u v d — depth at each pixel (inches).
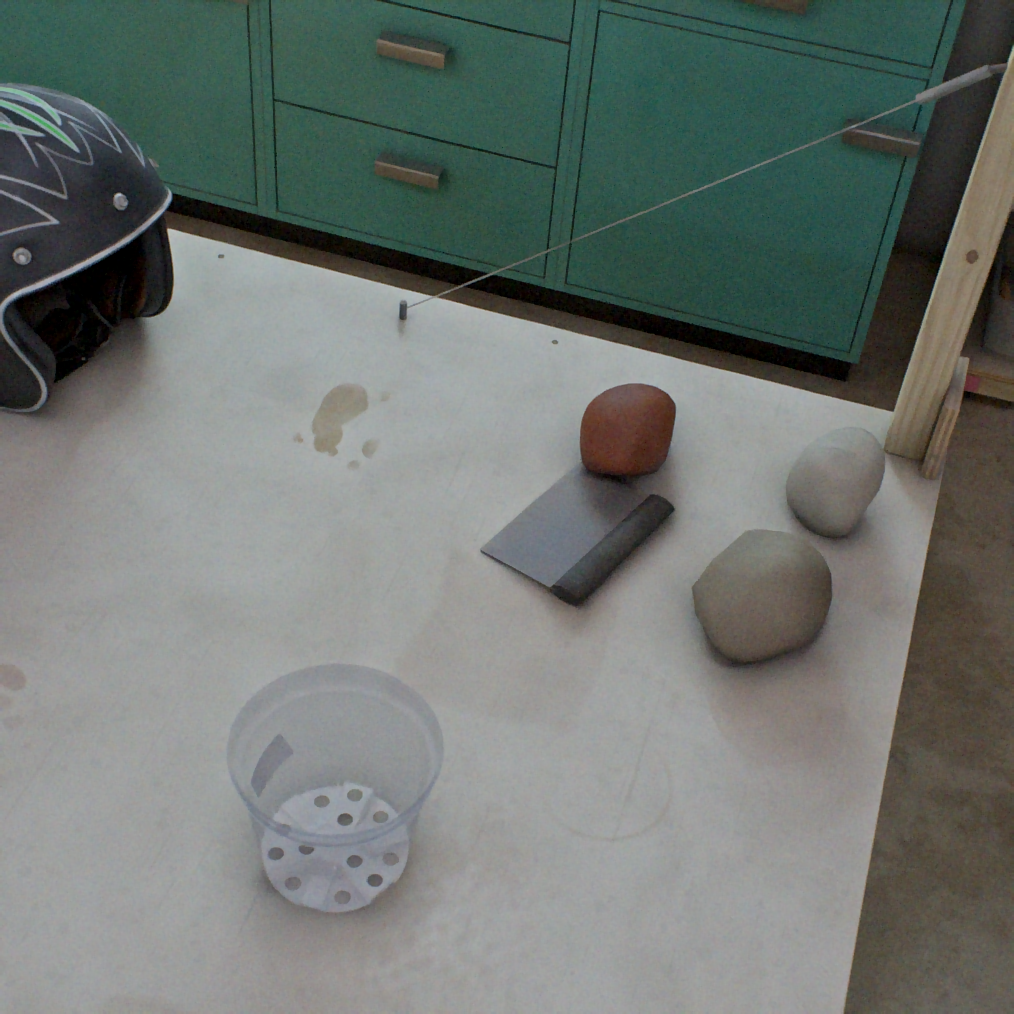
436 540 59.41
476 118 107.71
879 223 104.12
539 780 52.47
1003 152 54.83
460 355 66.66
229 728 53.02
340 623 56.38
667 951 48.65
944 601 102.41
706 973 48.26
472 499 60.99
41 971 46.89
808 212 105.06
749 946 48.97
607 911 49.40
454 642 56.15
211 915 48.40
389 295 69.01
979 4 114.00
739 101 101.42
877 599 58.98
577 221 110.63
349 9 105.27
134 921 48.12
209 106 113.45
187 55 111.26
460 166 110.52
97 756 51.95
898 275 125.48
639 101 103.41
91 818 50.39
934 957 85.22
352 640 55.89
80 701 53.37
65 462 60.81
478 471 62.05
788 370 116.81
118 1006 46.32
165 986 46.80
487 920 48.90
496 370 66.17
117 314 64.89
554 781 52.48
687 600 58.27
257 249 122.05
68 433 61.87
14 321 58.62
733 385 66.58
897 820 90.83
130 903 48.50
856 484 59.40
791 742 54.27
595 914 49.30
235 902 48.74
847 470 59.49
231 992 46.80
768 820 52.08
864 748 54.33
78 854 49.51
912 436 63.46
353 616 56.63
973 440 113.01
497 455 62.73
